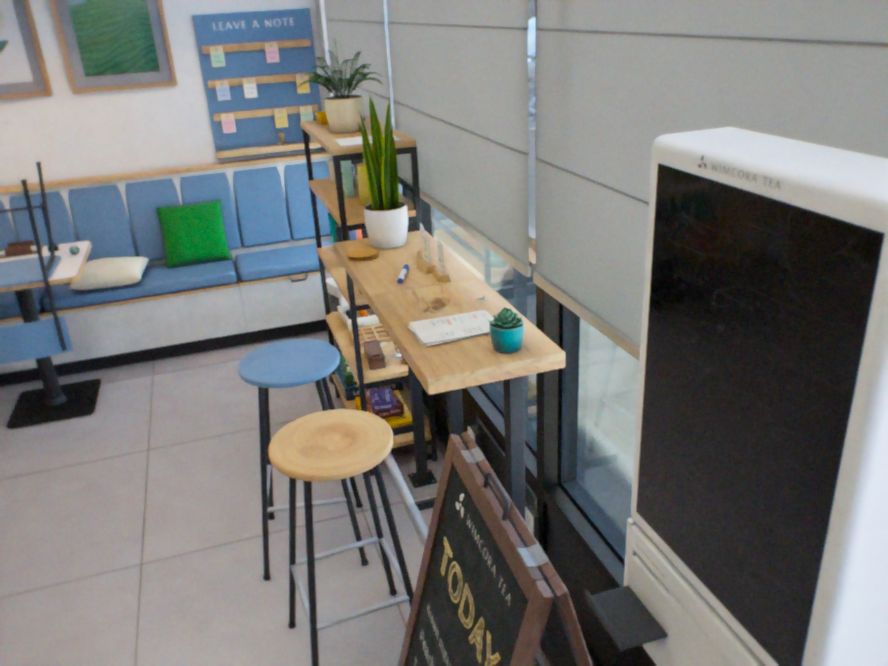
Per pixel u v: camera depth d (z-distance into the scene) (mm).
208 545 2787
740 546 878
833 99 961
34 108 4041
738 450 850
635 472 1094
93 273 4014
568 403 2158
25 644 2392
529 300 4835
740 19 1098
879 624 783
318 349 2540
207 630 2405
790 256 720
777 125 1062
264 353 2534
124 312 4115
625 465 3111
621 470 3080
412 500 2530
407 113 2876
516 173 1973
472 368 1723
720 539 915
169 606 2511
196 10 4104
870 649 795
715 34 1155
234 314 4311
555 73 1672
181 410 3744
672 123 1294
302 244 4711
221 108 4315
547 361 1767
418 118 2747
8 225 4147
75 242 4280
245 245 4567
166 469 3267
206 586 2589
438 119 2524
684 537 993
